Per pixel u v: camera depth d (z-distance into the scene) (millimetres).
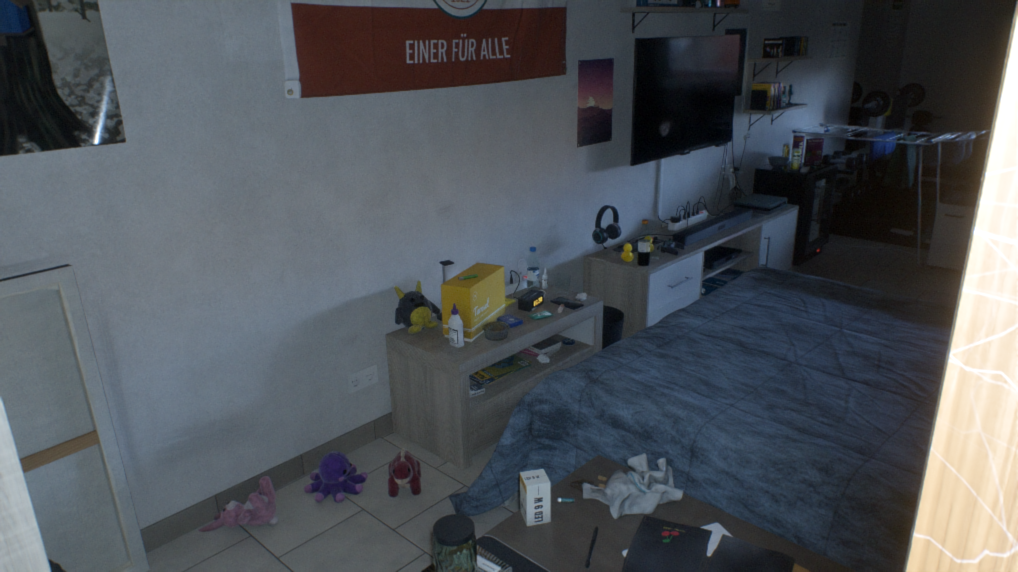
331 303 2748
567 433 2325
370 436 3027
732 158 4916
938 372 2306
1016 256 75
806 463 1846
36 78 1902
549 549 1725
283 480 2750
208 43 2208
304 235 2599
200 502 2516
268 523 2515
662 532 1762
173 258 2270
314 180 2580
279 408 2678
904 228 6036
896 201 6811
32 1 1861
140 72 2086
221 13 2217
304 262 2623
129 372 2246
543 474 1813
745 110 4860
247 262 2458
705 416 2067
